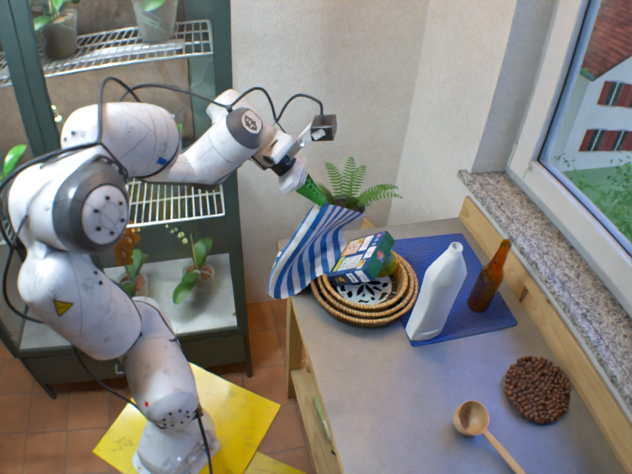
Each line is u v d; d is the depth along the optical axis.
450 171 1.384
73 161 0.468
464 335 0.981
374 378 0.891
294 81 1.410
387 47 1.400
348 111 1.539
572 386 0.868
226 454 0.883
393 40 1.386
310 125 0.861
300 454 1.548
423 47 1.417
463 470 0.730
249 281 2.010
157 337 0.671
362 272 0.943
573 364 0.870
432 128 1.457
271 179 1.658
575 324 0.851
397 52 1.421
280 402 1.719
